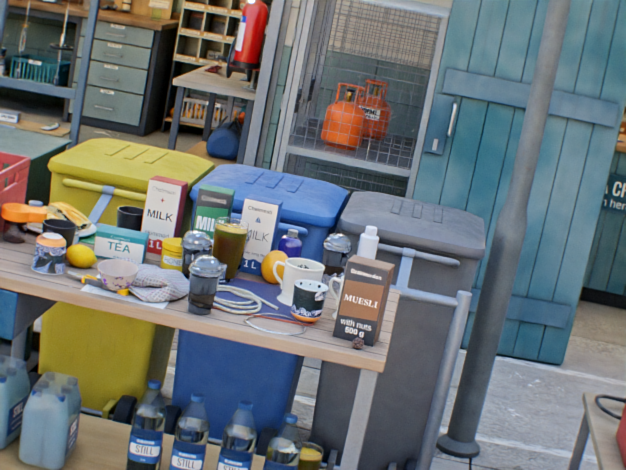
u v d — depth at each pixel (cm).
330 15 652.5
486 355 431.5
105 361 402.2
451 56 528.5
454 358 360.8
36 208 310.9
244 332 275.9
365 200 403.3
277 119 678.1
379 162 567.1
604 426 330.2
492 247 425.4
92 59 922.1
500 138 537.2
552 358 562.8
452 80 529.2
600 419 335.3
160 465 324.4
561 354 562.2
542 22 523.4
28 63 947.2
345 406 394.6
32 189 403.6
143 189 382.4
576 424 492.7
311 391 477.7
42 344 404.6
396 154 601.6
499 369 545.3
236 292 299.6
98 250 309.8
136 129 934.4
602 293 690.0
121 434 344.1
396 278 380.3
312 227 379.5
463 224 394.3
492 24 524.4
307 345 274.7
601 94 530.7
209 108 807.0
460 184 543.0
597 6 520.7
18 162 319.3
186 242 298.0
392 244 377.4
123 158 395.5
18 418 324.8
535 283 553.7
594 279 685.7
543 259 550.8
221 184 386.4
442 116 533.4
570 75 529.0
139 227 324.9
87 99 929.8
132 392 404.1
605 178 540.3
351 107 584.4
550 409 505.2
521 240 422.0
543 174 540.7
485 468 432.8
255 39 671.0
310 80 611.8
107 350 401.0
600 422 332.9
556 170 540.4
